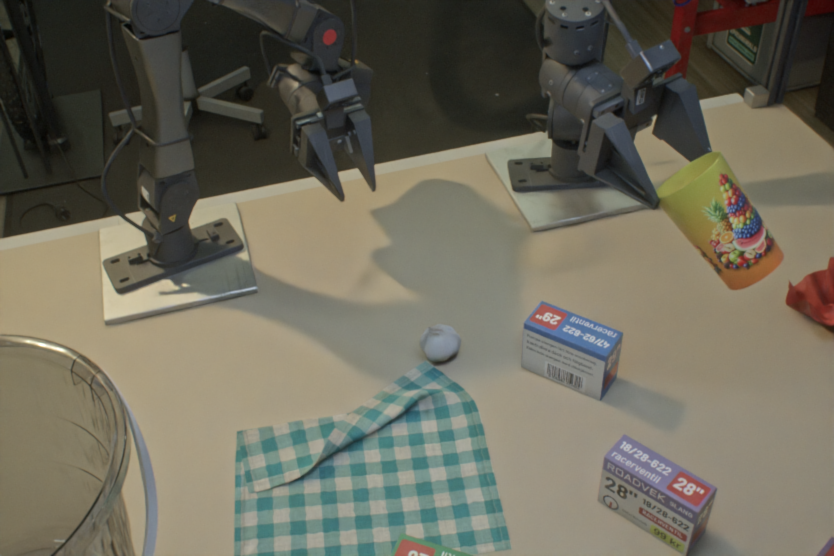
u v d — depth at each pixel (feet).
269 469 3.546
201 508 3.438
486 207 4.698
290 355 3.996
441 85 11.113
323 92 3.960
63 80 11.618
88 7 13.129
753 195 4.671
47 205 9.684
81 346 4.094
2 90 9.219
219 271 4.371
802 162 4.858
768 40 10.379
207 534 3.355
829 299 4.047
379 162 9.987
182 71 10.082
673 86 3.264
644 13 12.284
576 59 3.271
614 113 3.279
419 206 4.729
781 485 3.398
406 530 3.325
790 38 5.034
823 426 3.587
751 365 3.834
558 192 4.704
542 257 4.394
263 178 9.866
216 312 4.216
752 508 3.332
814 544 3.214
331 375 3.899
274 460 3.576
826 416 3.622
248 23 12.539
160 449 3.651
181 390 3.875
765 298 4.122
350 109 4.181
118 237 4.596
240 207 4.791
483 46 11.773
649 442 3.568
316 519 3.376
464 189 4.818
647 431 3.608
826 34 10.311
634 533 3.278
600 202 4.628
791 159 4.882
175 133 3.990
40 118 10.506
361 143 4.163
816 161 4.859
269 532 3.344
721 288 4.182
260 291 4.307
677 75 3.286
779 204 4.608
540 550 3.246
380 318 4.139
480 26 12.174
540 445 3.581
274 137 10.442
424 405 3.742
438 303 4.194
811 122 10.218
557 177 4.720
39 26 12.757
